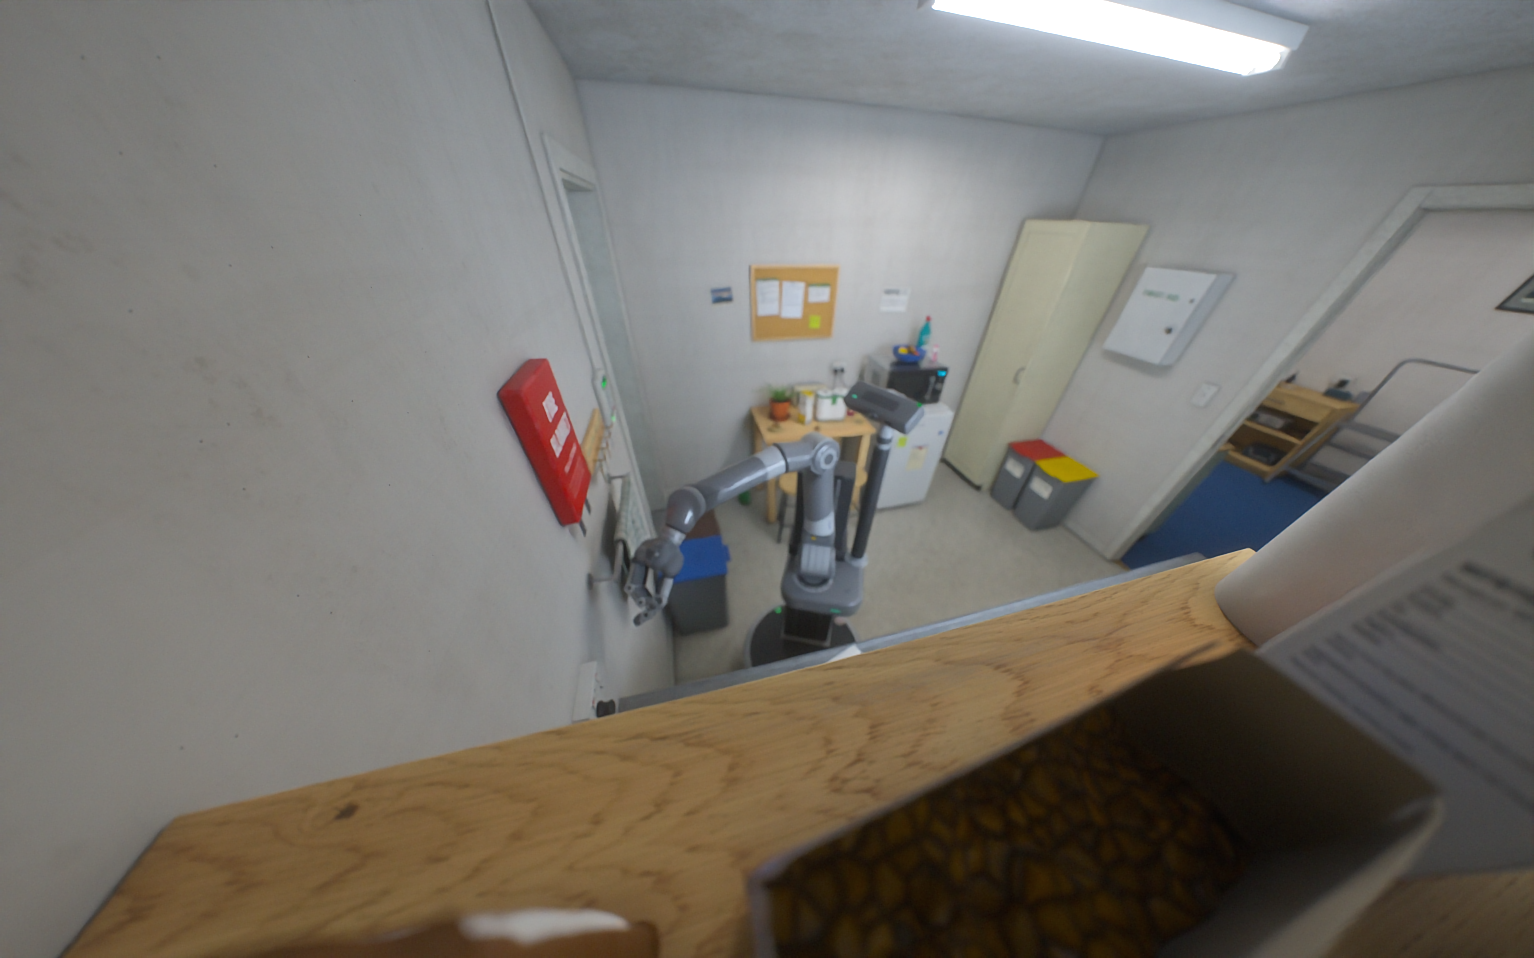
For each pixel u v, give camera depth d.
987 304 2.713
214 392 0.216
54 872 0.140
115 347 0.178
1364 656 0.118
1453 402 0.186
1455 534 0.178
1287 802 0.117
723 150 1.813
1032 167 2.204
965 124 1.987
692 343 2.367
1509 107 1.106
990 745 0.207
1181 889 0.112
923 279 2.478
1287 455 3.302
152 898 0.150
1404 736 0.111
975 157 2.099
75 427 0.162
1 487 0.142
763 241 2.108
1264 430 3.422
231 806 0.176
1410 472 0.194
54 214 0.164
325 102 0.318
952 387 3.118
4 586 0.140
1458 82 1.175
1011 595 2.321
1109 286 2.237
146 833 0.165
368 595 0.299
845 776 0.195
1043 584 2.395
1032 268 2.339
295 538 0.250
